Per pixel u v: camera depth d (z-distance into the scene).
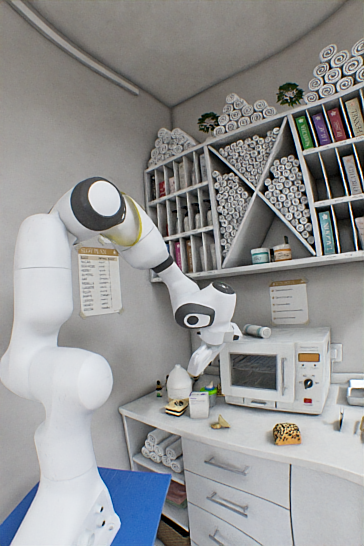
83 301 0.980
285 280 1.170
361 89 0.677
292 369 0.799
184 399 1.028
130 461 1.024
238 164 1.000
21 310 0.378
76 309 0.953
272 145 0.901
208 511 0.750
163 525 0.939
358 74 0.678
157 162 1.275
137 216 0.554
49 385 0.353
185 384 1.038
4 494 0.630
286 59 1.089
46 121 0.880
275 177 0.908
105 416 0.982
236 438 0.720
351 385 0.902
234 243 1.007
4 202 0.750
